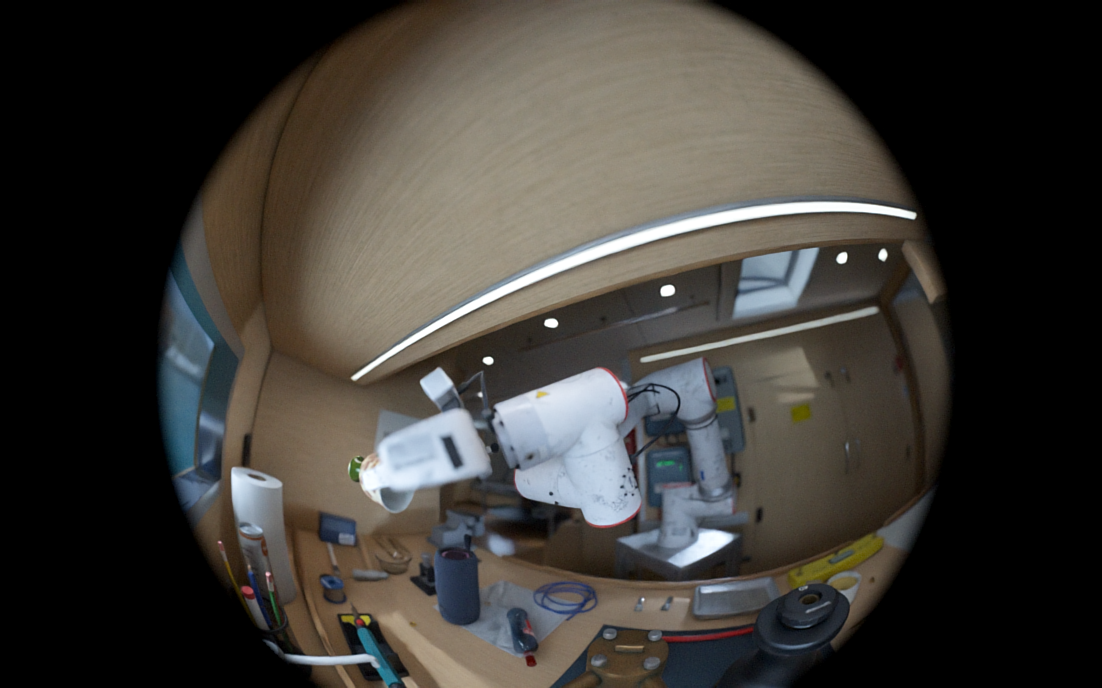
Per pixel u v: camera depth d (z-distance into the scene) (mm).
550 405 234
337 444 533
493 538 2816
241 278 92
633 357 1581
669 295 1047
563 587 426
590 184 145
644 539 681
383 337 359
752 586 236
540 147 117
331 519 373
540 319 1292
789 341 1020
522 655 177
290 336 321
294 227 117
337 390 573
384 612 193
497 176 137
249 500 95
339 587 172
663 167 122
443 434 146
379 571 331
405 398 814
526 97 80
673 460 1139
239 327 128
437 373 212
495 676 119
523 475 334
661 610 279
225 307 74
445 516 1481
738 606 198
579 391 249
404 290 252
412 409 832
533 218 176
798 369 946
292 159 52
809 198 89
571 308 1195
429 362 947
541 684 112
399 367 496
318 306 251
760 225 145
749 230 154
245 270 95
